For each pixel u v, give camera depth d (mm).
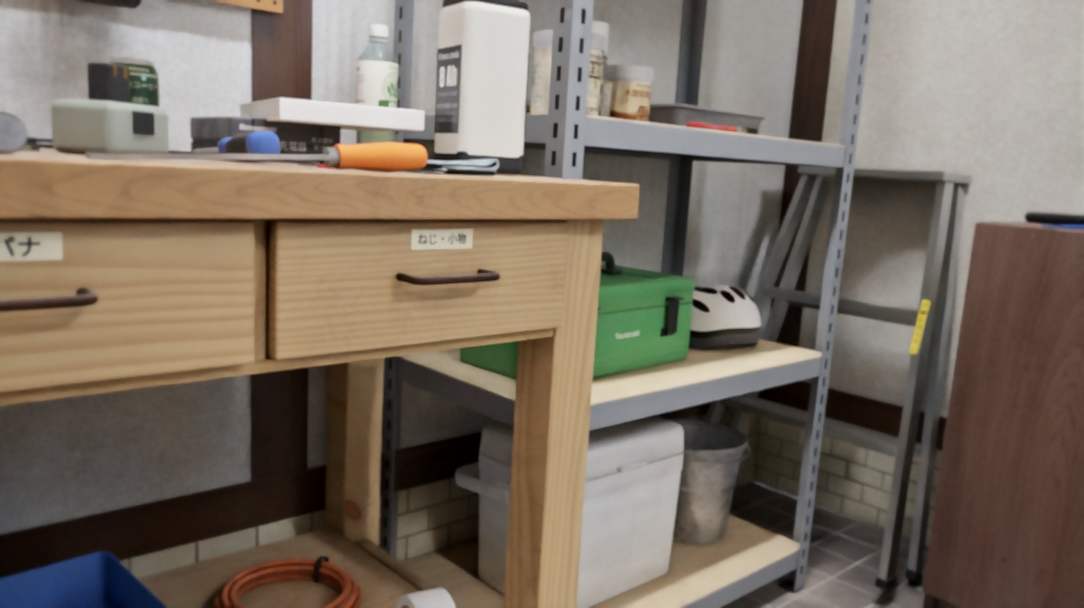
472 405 1347
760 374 1578
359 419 1412
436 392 1420
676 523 1788
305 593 1235
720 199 2134
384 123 1030
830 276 1733
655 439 1549
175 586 1232
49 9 1097
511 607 1101
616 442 1491
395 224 813
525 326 949
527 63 1052
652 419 1641
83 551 1231
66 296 599
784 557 1757
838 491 2254
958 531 1616
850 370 2209
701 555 1739
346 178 739
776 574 1744
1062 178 1816
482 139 1032
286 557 1340
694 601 1554
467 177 828
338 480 1430
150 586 1228
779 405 2145
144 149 806
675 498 1622
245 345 731
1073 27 1781
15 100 1088
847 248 2192
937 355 1893
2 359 609
